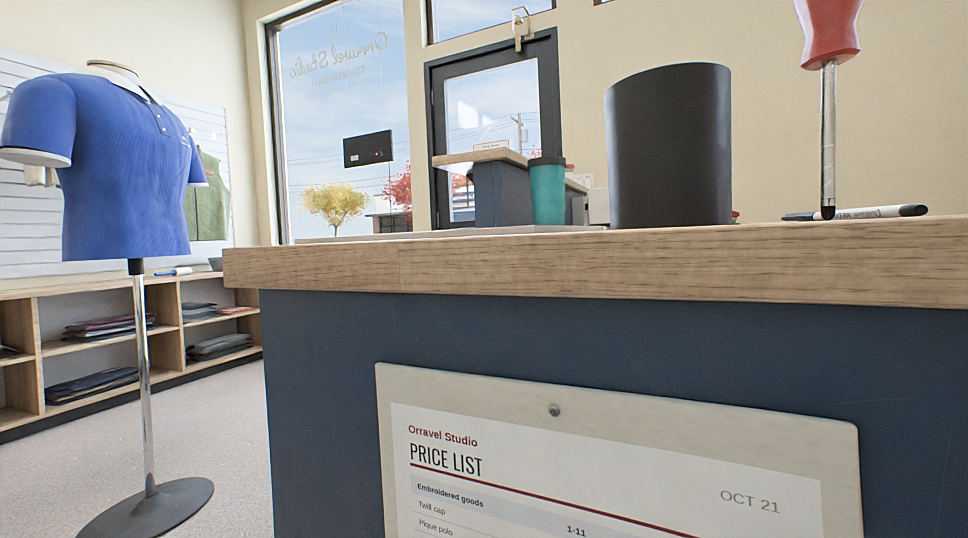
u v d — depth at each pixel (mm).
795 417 195
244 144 3352
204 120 3044
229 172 3205
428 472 293
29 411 2052
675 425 218
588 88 2181
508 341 266
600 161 2177
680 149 233
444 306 286
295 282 331
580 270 228
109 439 1899
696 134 232
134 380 2405
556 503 251
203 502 1363
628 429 229
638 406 226
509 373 267
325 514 353
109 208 1174
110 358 2527
